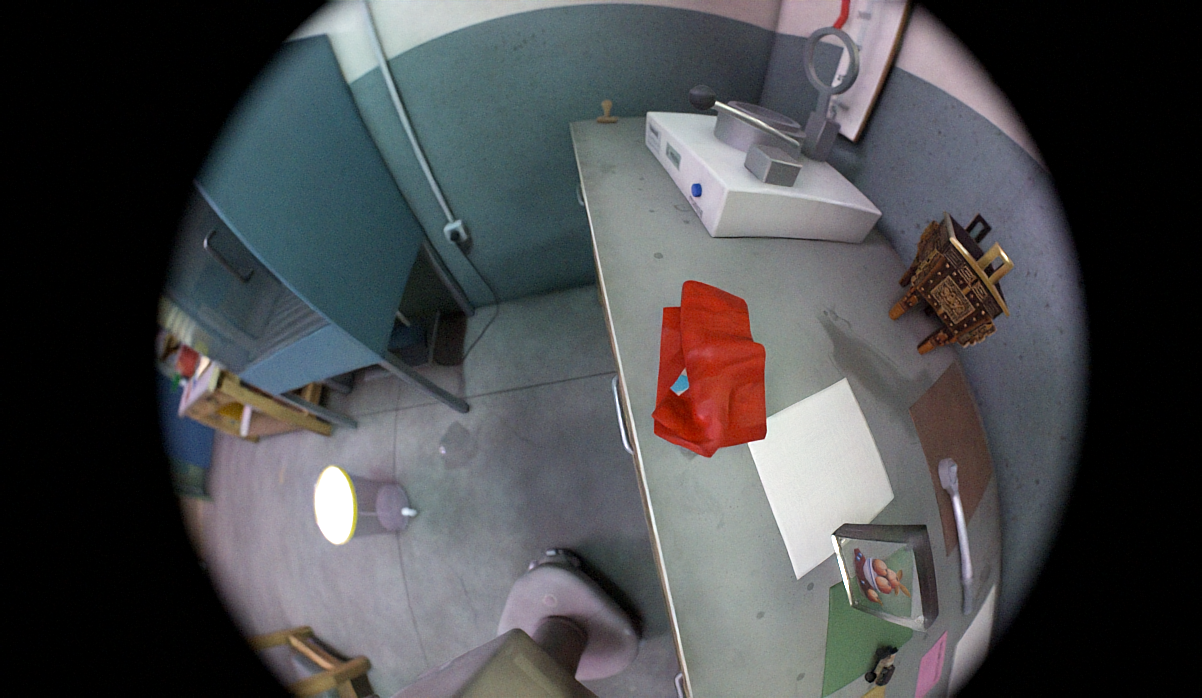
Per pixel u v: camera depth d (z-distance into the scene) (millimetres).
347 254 467
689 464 233
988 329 145
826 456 228
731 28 377
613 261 337
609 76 544
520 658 257
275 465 891
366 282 558
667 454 237
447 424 1132
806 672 122
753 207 310
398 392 1195
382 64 252
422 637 647
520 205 937
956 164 163
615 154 496
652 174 449
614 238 358
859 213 314
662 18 364
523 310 1405
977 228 177
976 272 140
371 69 251
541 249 1177
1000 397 183
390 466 1021
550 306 1413
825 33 143
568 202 982
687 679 138
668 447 240
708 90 189
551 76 511
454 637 681
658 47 459
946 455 208
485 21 284
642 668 674
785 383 265
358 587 695
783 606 166
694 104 207
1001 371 181
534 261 1233
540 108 605
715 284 322
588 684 629
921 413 240
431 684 162
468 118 558
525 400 1191
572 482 1042
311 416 937
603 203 399
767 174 279
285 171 189
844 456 227
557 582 661
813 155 366
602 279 324
